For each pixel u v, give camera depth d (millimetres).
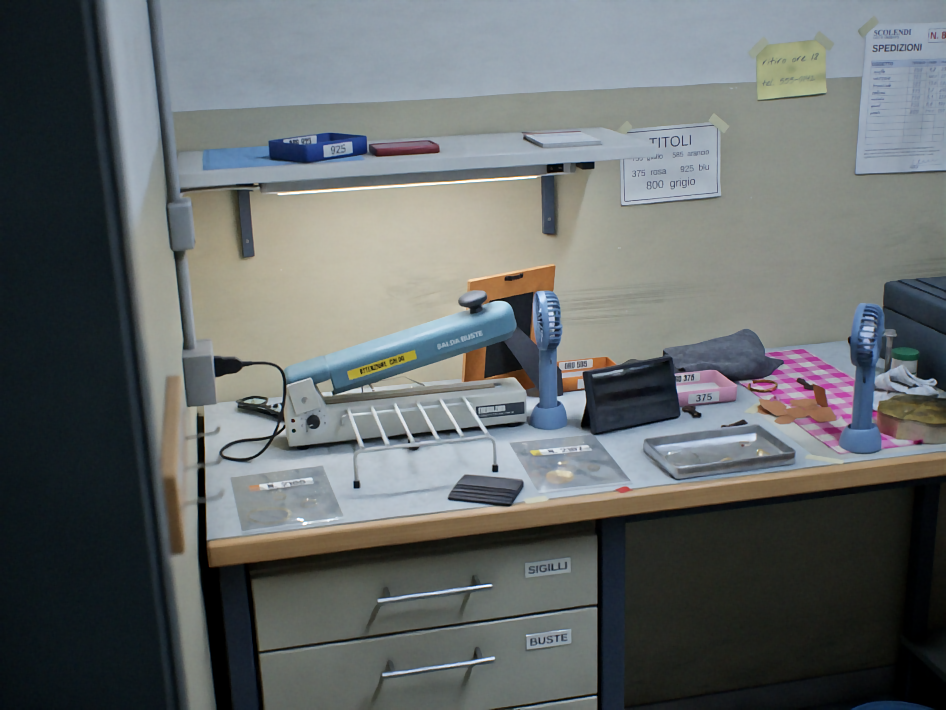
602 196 2350
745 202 2419
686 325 2469
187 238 1781
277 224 2228
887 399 2122
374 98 2201
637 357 2466
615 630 1939
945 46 2415
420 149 2002
